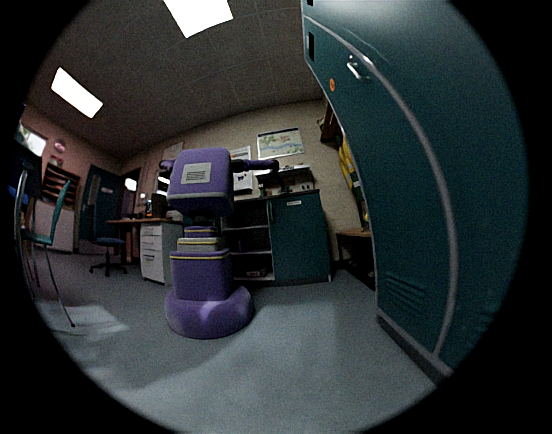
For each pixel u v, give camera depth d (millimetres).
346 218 1580
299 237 1255
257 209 1803
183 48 1084
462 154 113
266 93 2004
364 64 318
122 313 431
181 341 389
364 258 1125
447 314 88
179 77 1455
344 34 325
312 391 155
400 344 205
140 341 284
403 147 281
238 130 2246
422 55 114
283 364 302
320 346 373
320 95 2074
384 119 330
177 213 1593
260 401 133
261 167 1165
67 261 683
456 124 110
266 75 1693
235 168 1095
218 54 1286
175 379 160
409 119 233
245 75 1658
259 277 1267
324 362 277
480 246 68
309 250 1205
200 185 806
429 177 208
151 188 2305
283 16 902
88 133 1580
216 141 2269
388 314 314
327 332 457
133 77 1159
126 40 642
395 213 352
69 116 947
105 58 664
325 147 1885
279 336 488
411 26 89
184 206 796
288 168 1672
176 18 685
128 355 165
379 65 256
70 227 1117
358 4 167
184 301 560
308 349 369
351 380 157
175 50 1071
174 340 381
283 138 2033
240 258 1663
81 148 1580
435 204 195
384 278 391
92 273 785
